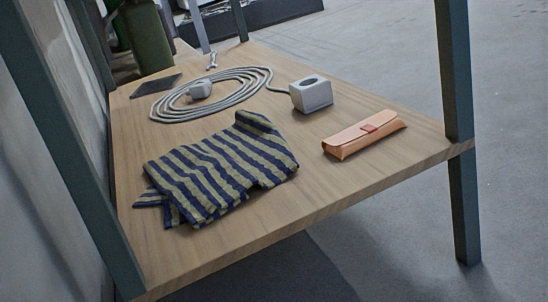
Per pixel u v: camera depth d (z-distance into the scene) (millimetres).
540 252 719
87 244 642
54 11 1238
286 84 1074
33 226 453
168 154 862
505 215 813
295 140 794
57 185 600
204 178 710
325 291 773
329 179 650
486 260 735
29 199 471
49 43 960
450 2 559
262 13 2850
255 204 646
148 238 646
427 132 690
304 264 847
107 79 1498
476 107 1195
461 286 704
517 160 945
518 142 1001
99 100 1541
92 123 1157
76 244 585
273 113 935
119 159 949
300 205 613
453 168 673
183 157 821
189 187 689
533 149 963
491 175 925
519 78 1273
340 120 814
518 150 975
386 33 2027
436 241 804
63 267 498
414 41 1819
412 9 2270
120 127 1141
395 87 1462
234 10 1568
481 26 1752
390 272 770
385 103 825
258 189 681
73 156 463
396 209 914
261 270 866
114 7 2727
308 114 879
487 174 932
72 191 475
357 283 769
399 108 790
